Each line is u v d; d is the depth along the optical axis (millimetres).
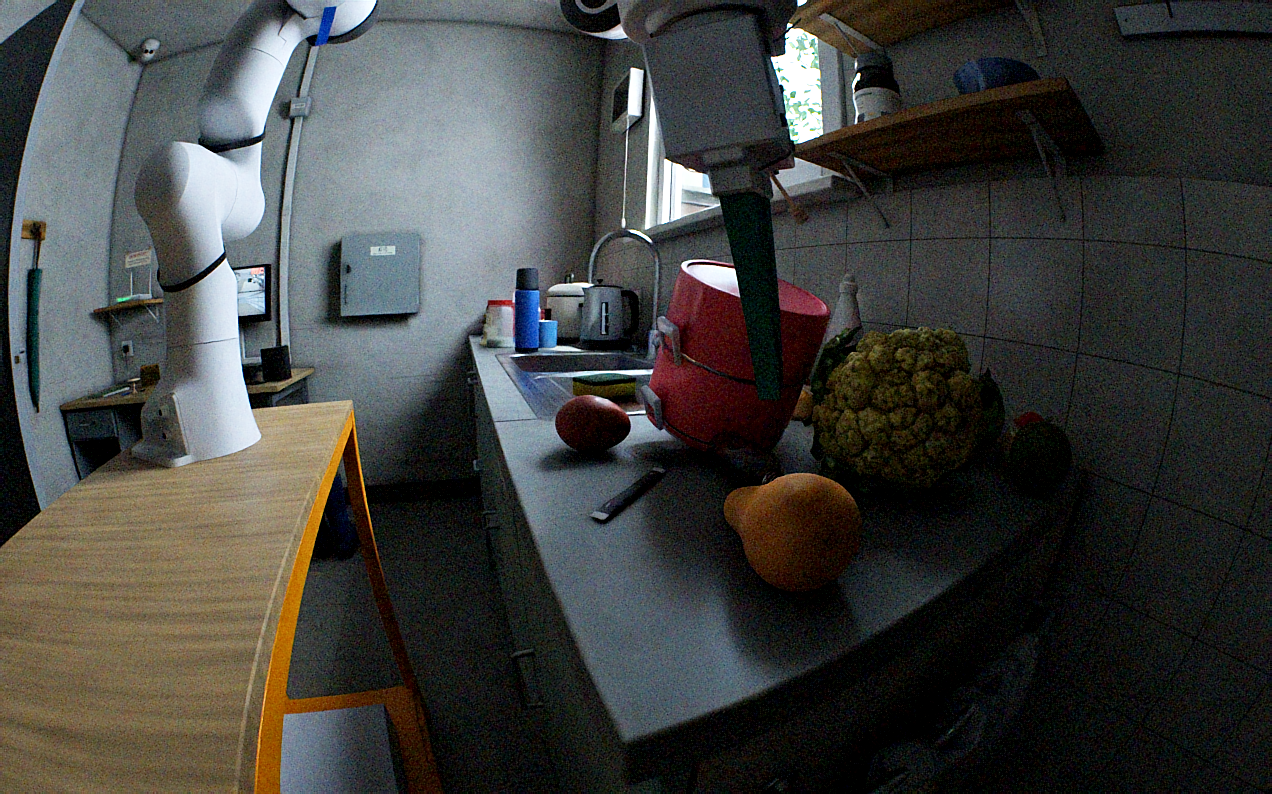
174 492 269
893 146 522
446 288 1983
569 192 2122
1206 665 174
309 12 300
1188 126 184
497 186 1966
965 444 315
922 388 303
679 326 404
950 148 475
